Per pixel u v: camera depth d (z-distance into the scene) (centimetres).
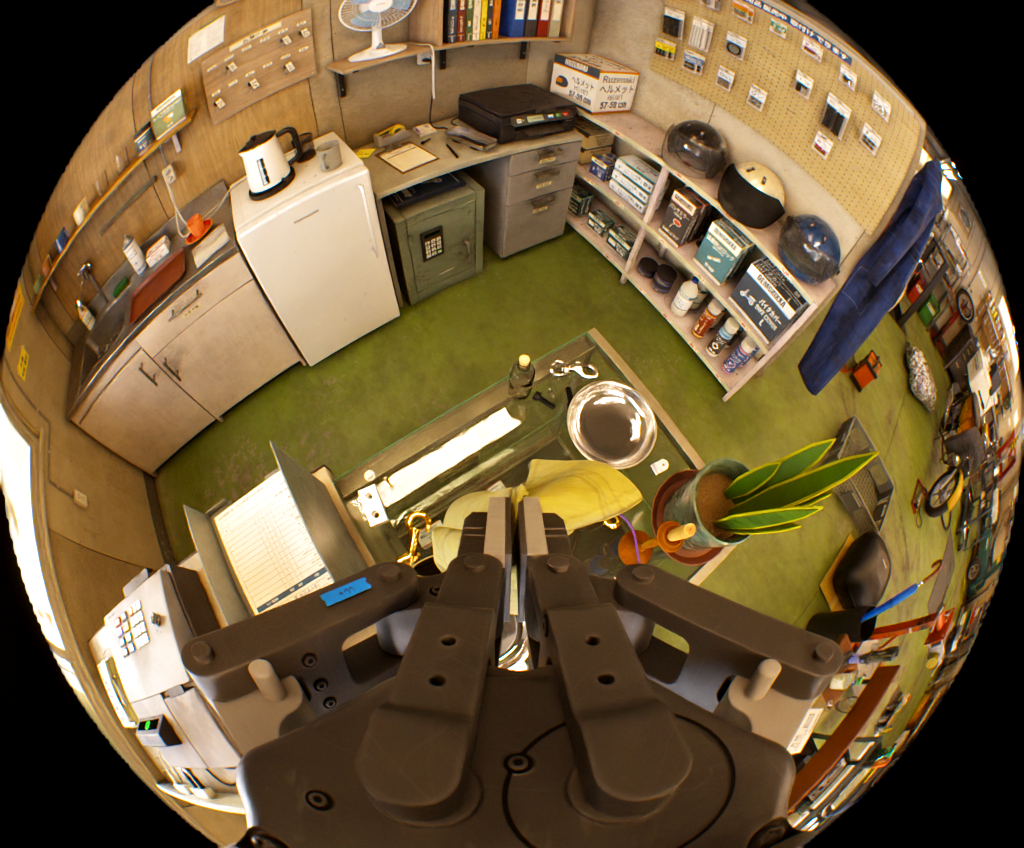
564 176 163.1
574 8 84.8
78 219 37.6
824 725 105.8
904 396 195.8
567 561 8.7
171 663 31.6
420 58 104.5
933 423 191.5
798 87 62.0
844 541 150.8
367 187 109.6
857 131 54.7
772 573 145.1
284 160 93.8
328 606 6.8
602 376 176.3
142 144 46.6
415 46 88.1
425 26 80.9
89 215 42.2
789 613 137.2
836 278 110.7
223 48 42.0
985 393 100.3
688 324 180.7
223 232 98.1
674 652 8.0
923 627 63.4
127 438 108.7
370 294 153.9
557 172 155.0
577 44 128.0
